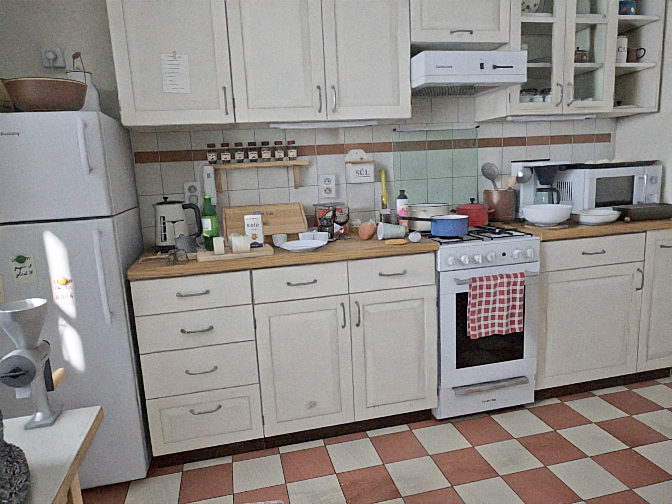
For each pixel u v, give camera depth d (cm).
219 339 186.9
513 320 206.6
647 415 218.4
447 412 215.4
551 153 271.0
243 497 177.2
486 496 171.2
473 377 214.3
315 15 198.1
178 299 180.6
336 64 203.4
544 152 269.8
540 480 178.2
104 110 215.3
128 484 188.2
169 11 185.4
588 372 232.3
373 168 238.2
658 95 249.5
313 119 205.1
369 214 251.9
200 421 190.9
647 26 246.5
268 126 221.4
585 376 232.2
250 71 196.2
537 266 212.2
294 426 200.7
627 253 225.6
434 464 190.8
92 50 210.3
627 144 271.2
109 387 175.8
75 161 160.5
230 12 190.4
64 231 163.4
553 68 227.6
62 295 166.6
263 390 194.7
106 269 168.6
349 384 203.3
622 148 274.8
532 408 229.6
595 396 238.0
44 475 75.0
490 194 250.4
